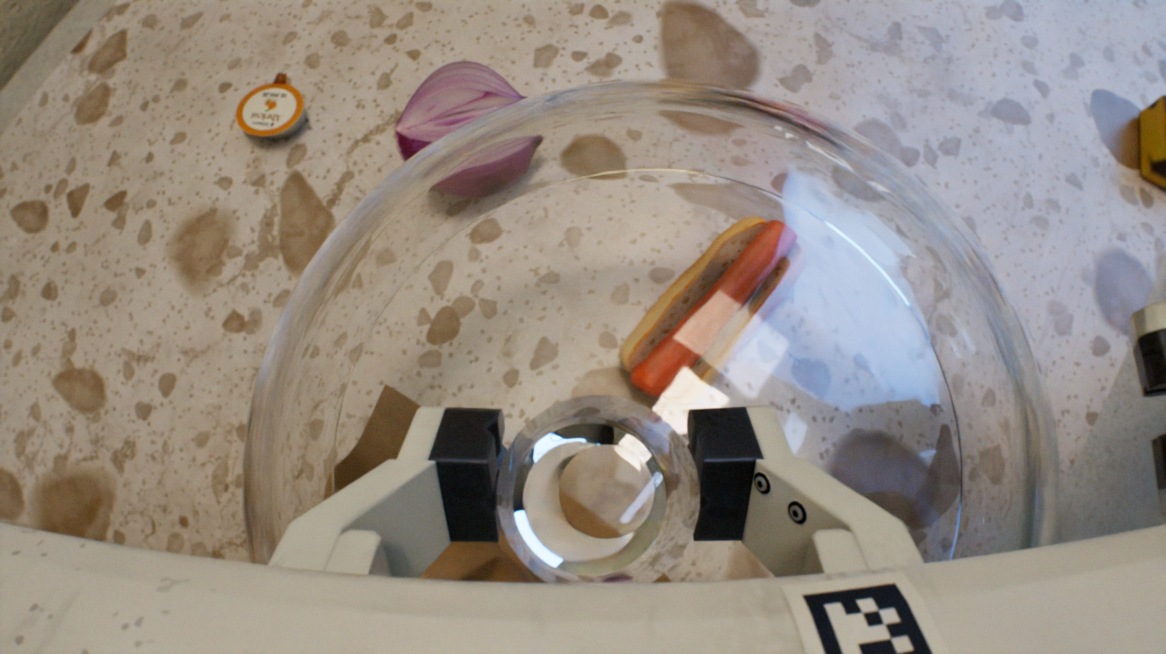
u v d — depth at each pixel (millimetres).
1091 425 342
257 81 428
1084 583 56
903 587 59
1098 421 343
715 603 60
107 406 374
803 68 408
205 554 348
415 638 55
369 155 406
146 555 63
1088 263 367
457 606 60
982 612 55
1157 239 369
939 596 58
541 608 60
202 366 377
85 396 376
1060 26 414
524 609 60
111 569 59
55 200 416
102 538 352
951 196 382
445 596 61
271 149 412
